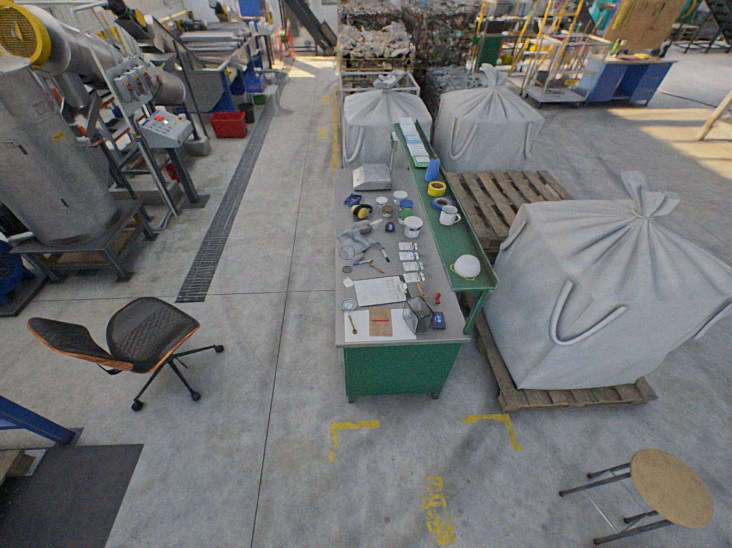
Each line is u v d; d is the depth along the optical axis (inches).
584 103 274.02
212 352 102.68
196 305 116.37
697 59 388.95
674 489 55.02
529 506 74.20
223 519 72.42
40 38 99.45
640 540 69.93
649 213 64.84
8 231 117.46
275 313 113.84
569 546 69.21
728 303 61.91
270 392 93.36
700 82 319.33
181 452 82.12
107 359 67.50
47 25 105.10
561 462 80.63
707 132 215.83
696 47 408.44
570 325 66.63
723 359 101.18
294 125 238.07
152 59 179.19
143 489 76.44
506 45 411.99
